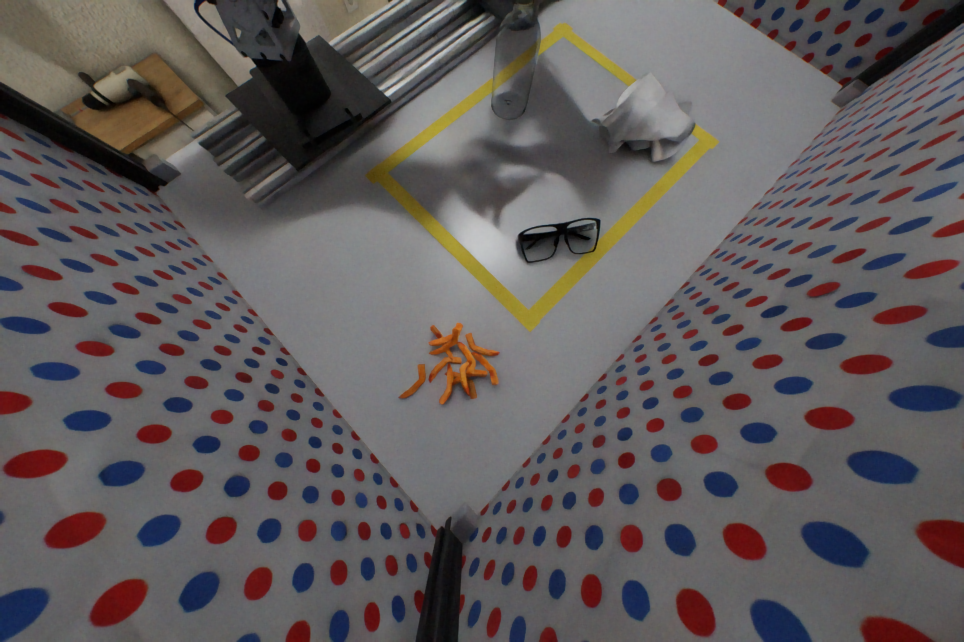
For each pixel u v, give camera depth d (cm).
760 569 11.2
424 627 20.8
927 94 29.6
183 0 91.2
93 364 17.4
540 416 36.0
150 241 31.8
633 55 49.3
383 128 45.2
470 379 36.3
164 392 19.7
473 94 46.9
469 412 36.0
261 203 40.8
